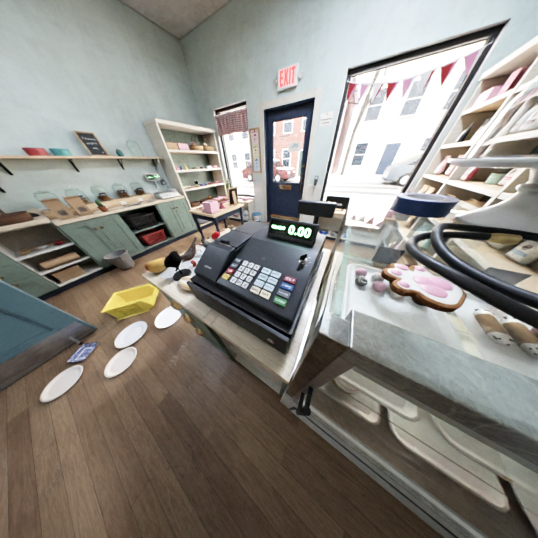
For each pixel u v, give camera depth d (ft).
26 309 3.220
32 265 5.471
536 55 3.204
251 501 2.101
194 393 3.121
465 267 0.513
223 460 2.401
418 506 1.373
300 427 2.668
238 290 1.243
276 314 1.062
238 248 1.540
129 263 6.908
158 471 2.336
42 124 5.079
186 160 9.613
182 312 2.686
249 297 1.179
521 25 3.626
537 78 2.685
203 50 7.318
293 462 2.361
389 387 0.408
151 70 7.018
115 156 6.387
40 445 2.603
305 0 4.992
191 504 2.099
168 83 7.712
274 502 2.089
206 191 11.672
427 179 5.829
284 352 1.128
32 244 5.552
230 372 3.412
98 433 2.696
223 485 2.214
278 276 1.234
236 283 1.276
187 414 2.861
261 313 1.145
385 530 1.905
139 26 6.307
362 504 2.053
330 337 0.397
